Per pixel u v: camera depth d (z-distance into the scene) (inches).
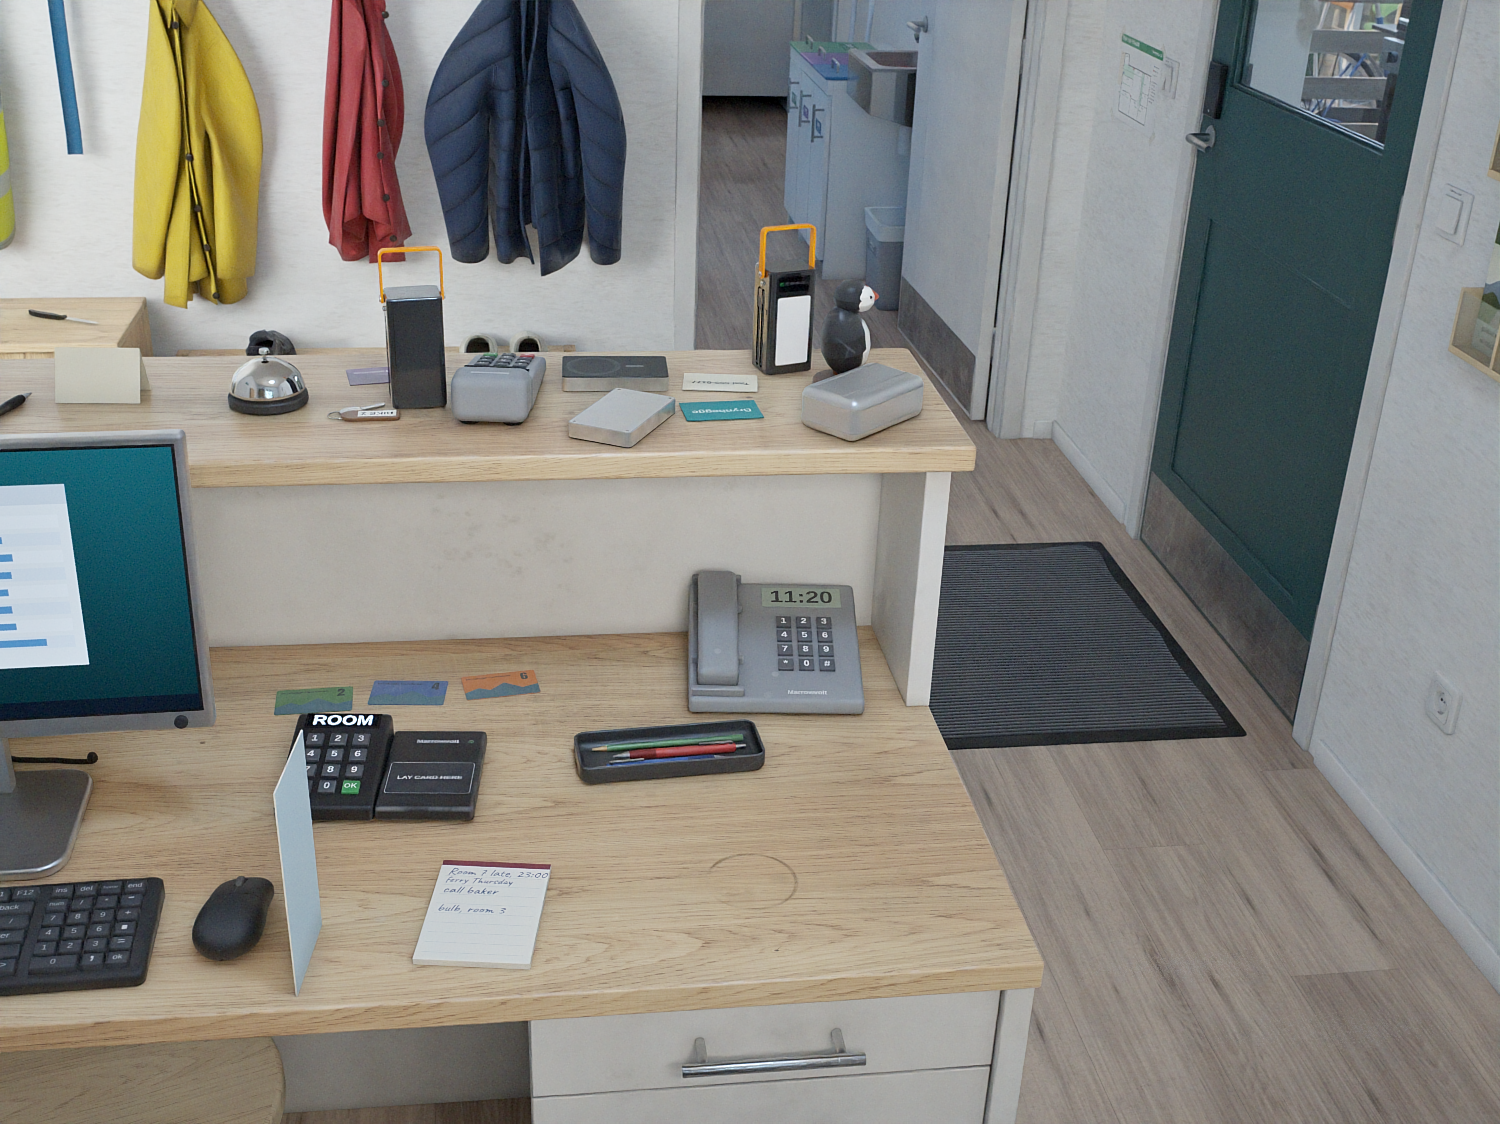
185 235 157.75
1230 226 139.42
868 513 78.85
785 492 77.78
